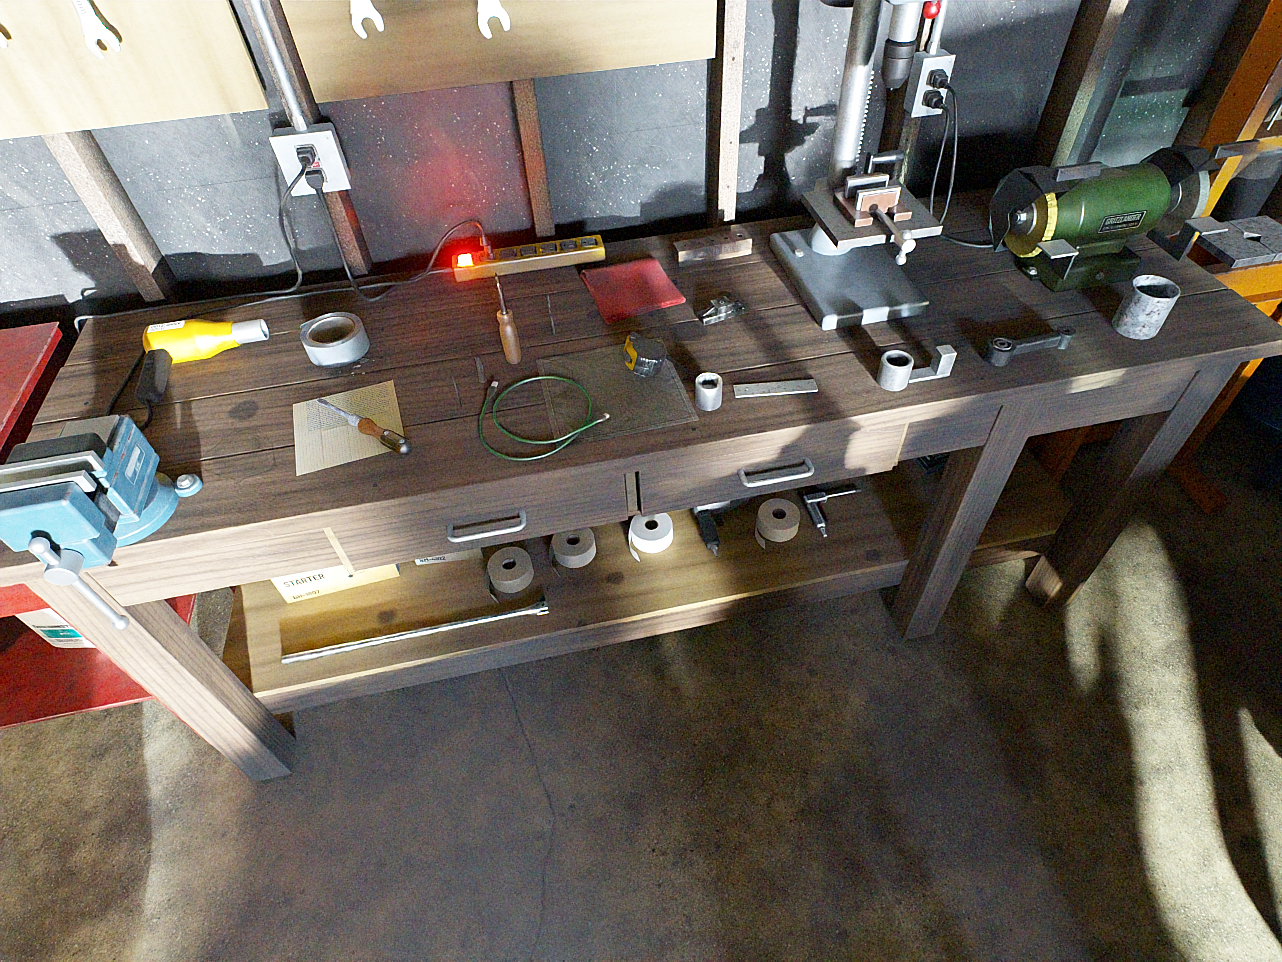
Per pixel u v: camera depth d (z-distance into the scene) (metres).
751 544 1.869
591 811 1.676
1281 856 1.567
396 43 1.263
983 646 1.921
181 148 1.404
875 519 1.910
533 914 1.540
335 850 1.638
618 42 1.335
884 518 1.911
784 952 1.480
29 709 1.660
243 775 1.758
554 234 1.597
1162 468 1.597
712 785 1.706
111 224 1.392
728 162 1.563
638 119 1.546
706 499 1.316
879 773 1.711
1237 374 2.033
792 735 1.779
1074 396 1.359
